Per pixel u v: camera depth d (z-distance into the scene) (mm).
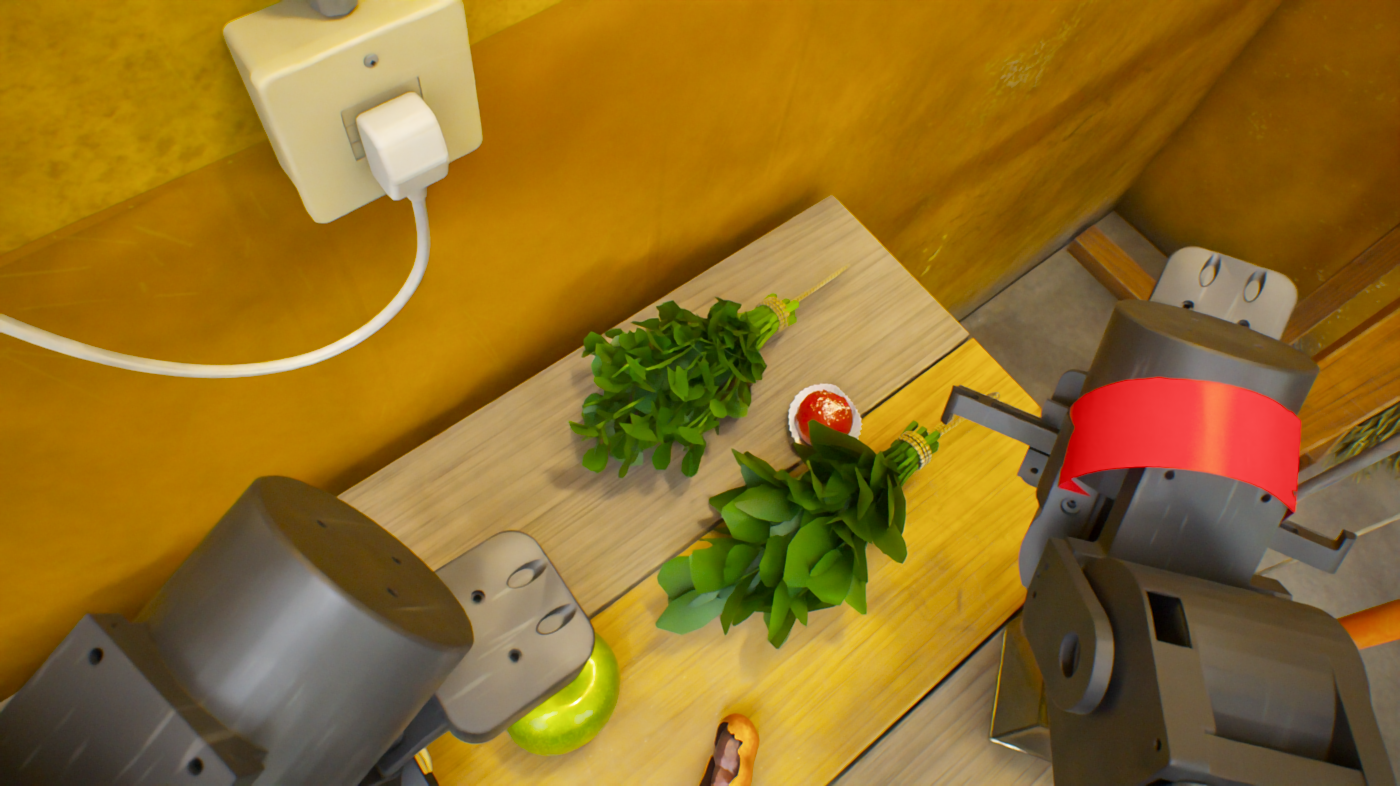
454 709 251
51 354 397
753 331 652
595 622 609
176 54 330
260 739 182
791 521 578
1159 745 226
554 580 272
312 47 329
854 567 576
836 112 712
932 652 623
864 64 681
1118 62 1101
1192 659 237
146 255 389
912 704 607
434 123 361
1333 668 241
